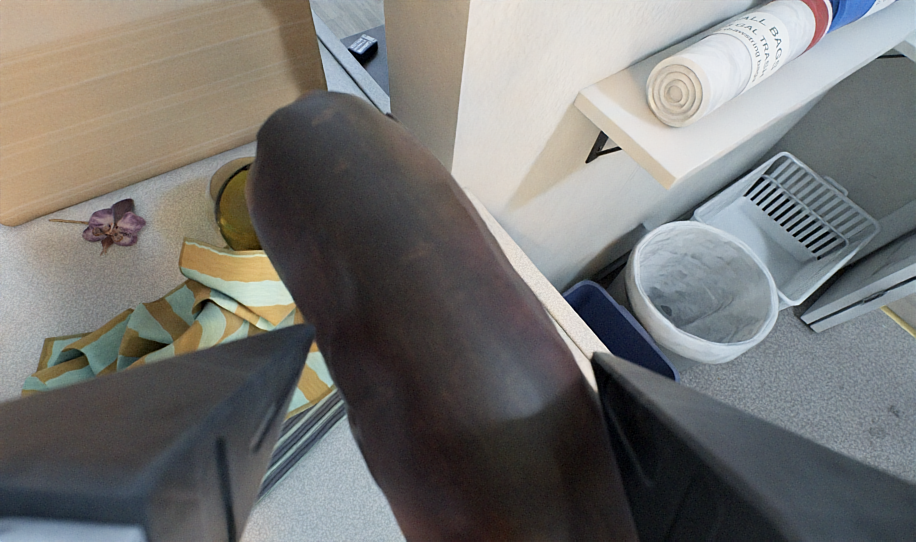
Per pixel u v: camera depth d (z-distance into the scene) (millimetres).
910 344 1439
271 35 371
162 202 404
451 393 81
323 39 527
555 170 550
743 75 384
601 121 425
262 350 80
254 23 356
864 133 1308
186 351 286
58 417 51
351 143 99
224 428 58
